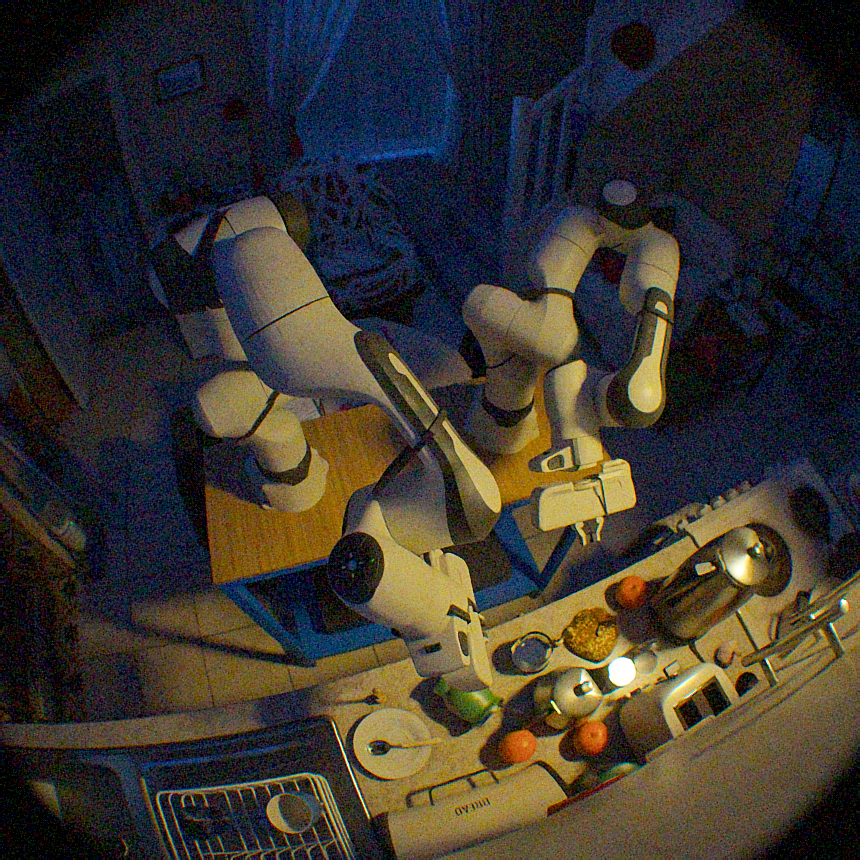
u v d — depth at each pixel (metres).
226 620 1.766
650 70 1.535
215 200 2.317
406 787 0.693
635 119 2.025
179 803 0.620
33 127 2.084
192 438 1.382
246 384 0.757
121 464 2.248
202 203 2.361
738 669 0.797
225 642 1.704
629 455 2.317
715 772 0.197
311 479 1.013
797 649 0.360
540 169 2.353
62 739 0.643
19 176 1.723
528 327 0.859
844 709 0.141
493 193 3.008
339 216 2.615
